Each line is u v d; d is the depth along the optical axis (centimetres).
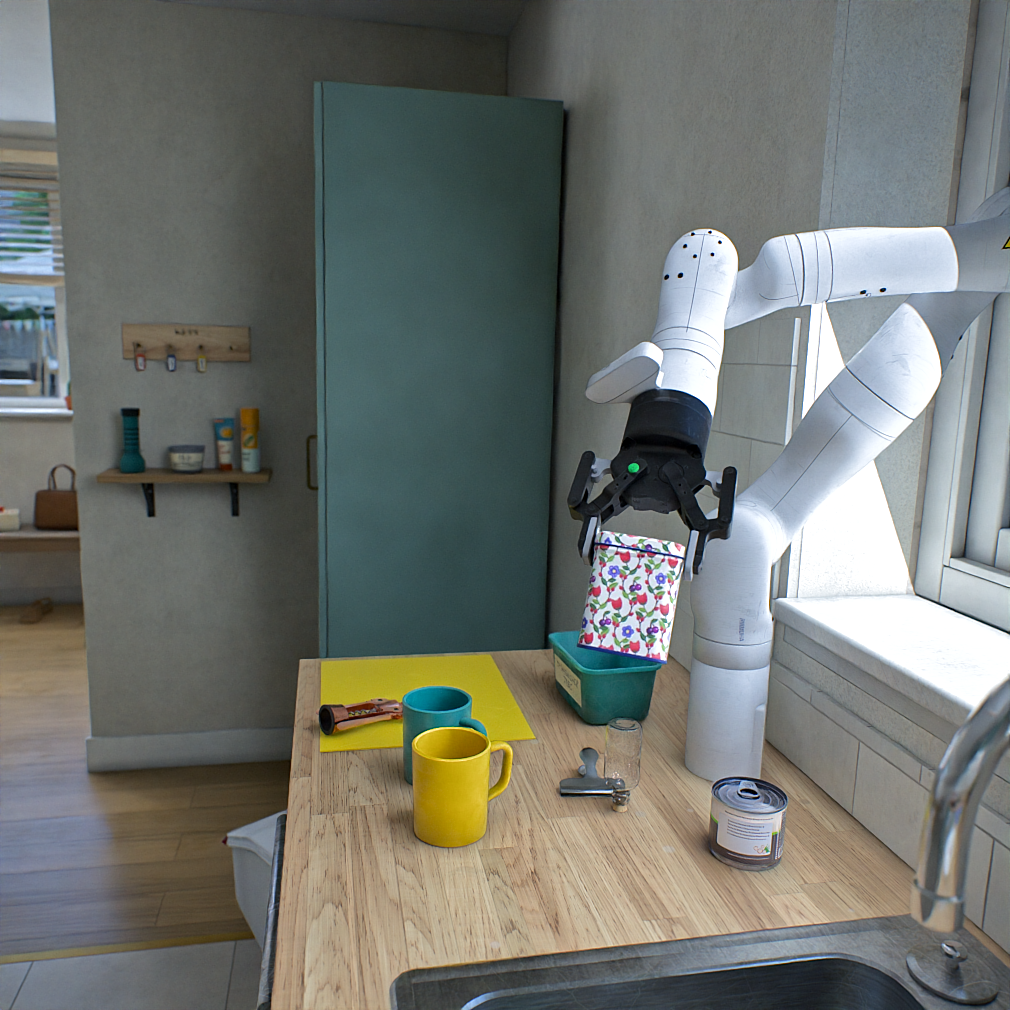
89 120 259.6
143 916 219.3
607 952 73.5
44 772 291.4
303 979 69.9
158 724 295.0
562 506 219.2
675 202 147.0
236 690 298.2
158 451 279.7
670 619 71.2
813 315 106.4
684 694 131.6
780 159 113.1
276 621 296.7
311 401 286.2
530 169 209.4
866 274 84.0
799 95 108.5
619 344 175.6
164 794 279.1
